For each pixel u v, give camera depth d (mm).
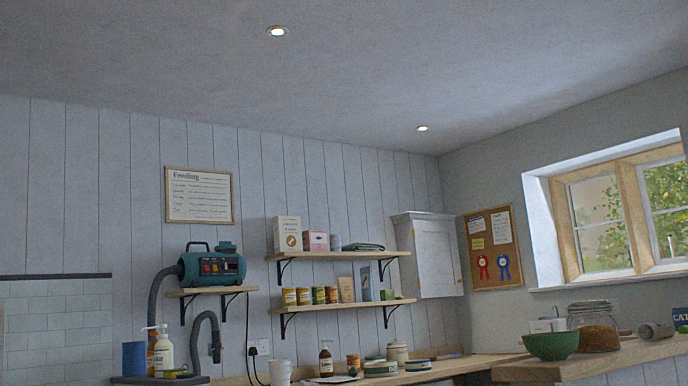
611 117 3431
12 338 2512
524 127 3897
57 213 2744
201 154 3269
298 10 2229
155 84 2767
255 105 3139
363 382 2902
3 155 2659
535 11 2398
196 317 2972
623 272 3667
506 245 3938
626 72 3142
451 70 2911
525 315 3800
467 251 4187
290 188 3587
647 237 3589
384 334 3785
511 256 3901
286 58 2620
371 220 3934
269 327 3289
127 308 2842
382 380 2924
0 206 2606
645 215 3623
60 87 2708
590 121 3532
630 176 3666
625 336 3018
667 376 1359
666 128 3184
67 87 2715
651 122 3249
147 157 3073
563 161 3664
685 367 1422
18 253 2608
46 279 2642
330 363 3339
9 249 2590
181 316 2990
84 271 2760
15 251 2603
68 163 2824
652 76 3234
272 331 3295
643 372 1297
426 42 2586
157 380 2264
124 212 2936
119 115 3031
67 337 2643
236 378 3088
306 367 3361
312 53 2594
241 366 3135
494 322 3986
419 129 3784
